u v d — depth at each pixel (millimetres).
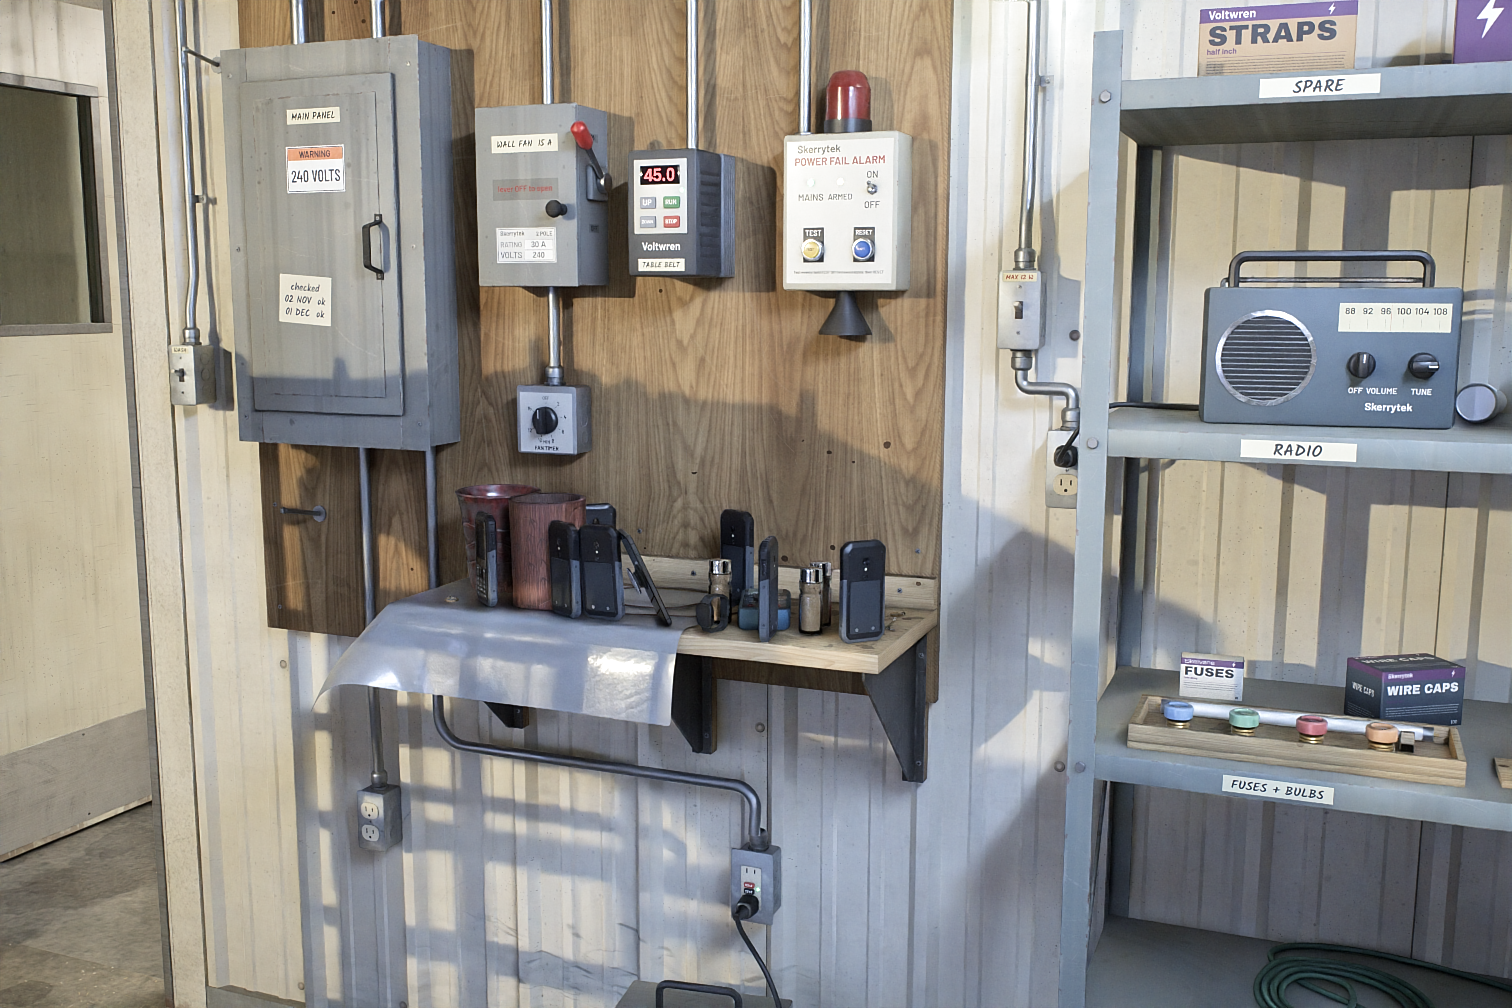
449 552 2316
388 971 2534
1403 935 1868
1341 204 1777
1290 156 1774
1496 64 1328
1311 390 1533
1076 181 1895
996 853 2068
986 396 1978
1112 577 1949
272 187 2222
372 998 2558
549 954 2396
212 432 2520
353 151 2156
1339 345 1518
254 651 2552
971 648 2040
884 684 1884
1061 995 1616
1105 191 1477
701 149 2053
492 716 2374
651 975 2302
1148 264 1851
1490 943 1825
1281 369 1537
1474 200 1714
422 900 2474
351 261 2184
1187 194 1844
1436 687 1652
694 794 2242
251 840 2617
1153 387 1891
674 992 2129
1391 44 1731
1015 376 1914
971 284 1968
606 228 2121
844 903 2173
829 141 1906
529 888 2373
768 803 2197
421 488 2319
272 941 2632
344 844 2529
